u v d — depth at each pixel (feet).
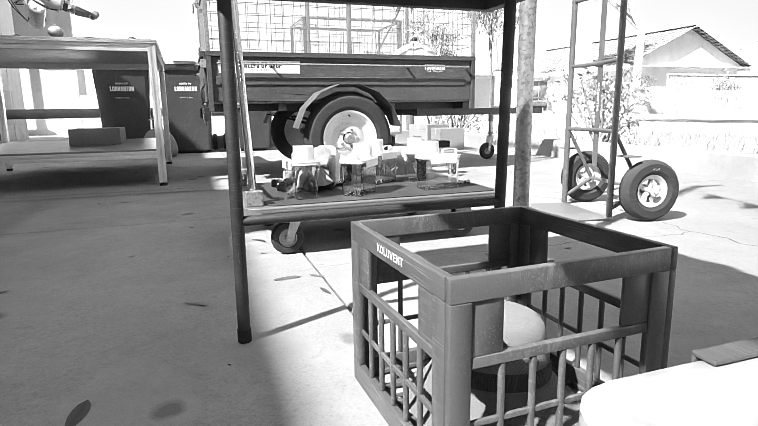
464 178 11.685
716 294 4.339
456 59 12.301
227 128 3.217
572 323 3.799
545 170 12.951
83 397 2.899
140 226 7.223
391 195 5.977
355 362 3.032
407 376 2.388
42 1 11.839
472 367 1.999
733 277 4.759
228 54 3.119
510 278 1.985
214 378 3.086
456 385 1.978
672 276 2.307
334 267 5.225
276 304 4.250
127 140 14.478
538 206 8.135
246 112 5.355
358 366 2.985
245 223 3.376
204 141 19.751
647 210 7.011
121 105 18.540
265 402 2.825
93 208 8.632
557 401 2.197
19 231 7.016
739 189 9.665
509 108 3.825
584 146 15.003
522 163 5.196
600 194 8.576
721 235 6.291
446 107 13.087
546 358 2.522
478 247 5.899
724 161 11.093
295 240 5.722
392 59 11.854
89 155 10.609
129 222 7.495
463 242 6.128
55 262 5.533
